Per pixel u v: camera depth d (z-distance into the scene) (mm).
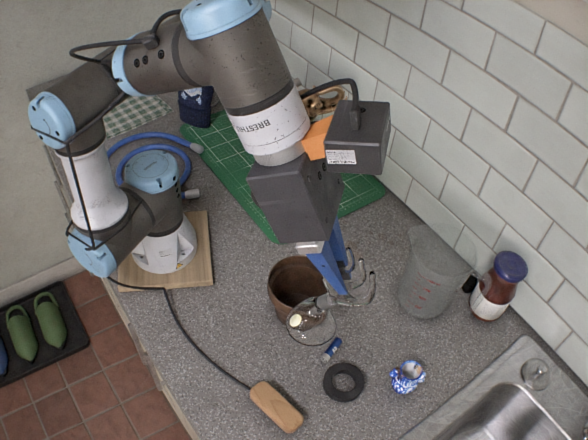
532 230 800
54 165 1147
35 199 1624
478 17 715
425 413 764
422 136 949
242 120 404
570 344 802
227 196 1064
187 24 354
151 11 1431
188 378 781
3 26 1152
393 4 858
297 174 419
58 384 1636
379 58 956
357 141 389
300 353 830
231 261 950
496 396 838
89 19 1319
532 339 864
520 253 844
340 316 885
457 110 845
